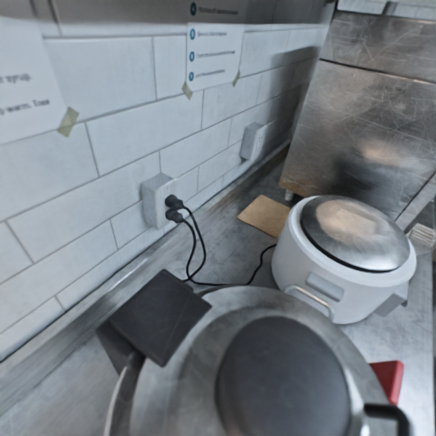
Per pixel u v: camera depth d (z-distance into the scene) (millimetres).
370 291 526
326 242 551
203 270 735
